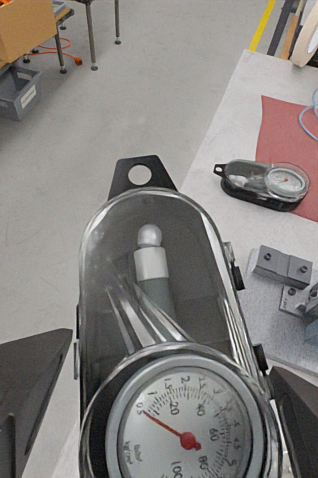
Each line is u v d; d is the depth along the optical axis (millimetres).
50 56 2111
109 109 1854
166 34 2356
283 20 1467
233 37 2395
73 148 1669
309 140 519
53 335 104
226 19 2543
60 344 99
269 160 488
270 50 1588
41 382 80
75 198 1497
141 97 1932
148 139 1739
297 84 605
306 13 703
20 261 1309
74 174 1575
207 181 459
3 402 66
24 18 1317
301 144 513
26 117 1776
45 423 1013
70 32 2290
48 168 1585
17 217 1421
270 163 485
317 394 98
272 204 427
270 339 329
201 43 2318
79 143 1691
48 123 1760
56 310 1211
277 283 364
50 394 94
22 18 1309
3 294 1230
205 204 436
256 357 107
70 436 286
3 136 1686
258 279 365
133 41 2274
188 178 459
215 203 438
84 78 2002
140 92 1958
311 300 319
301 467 87
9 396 68
